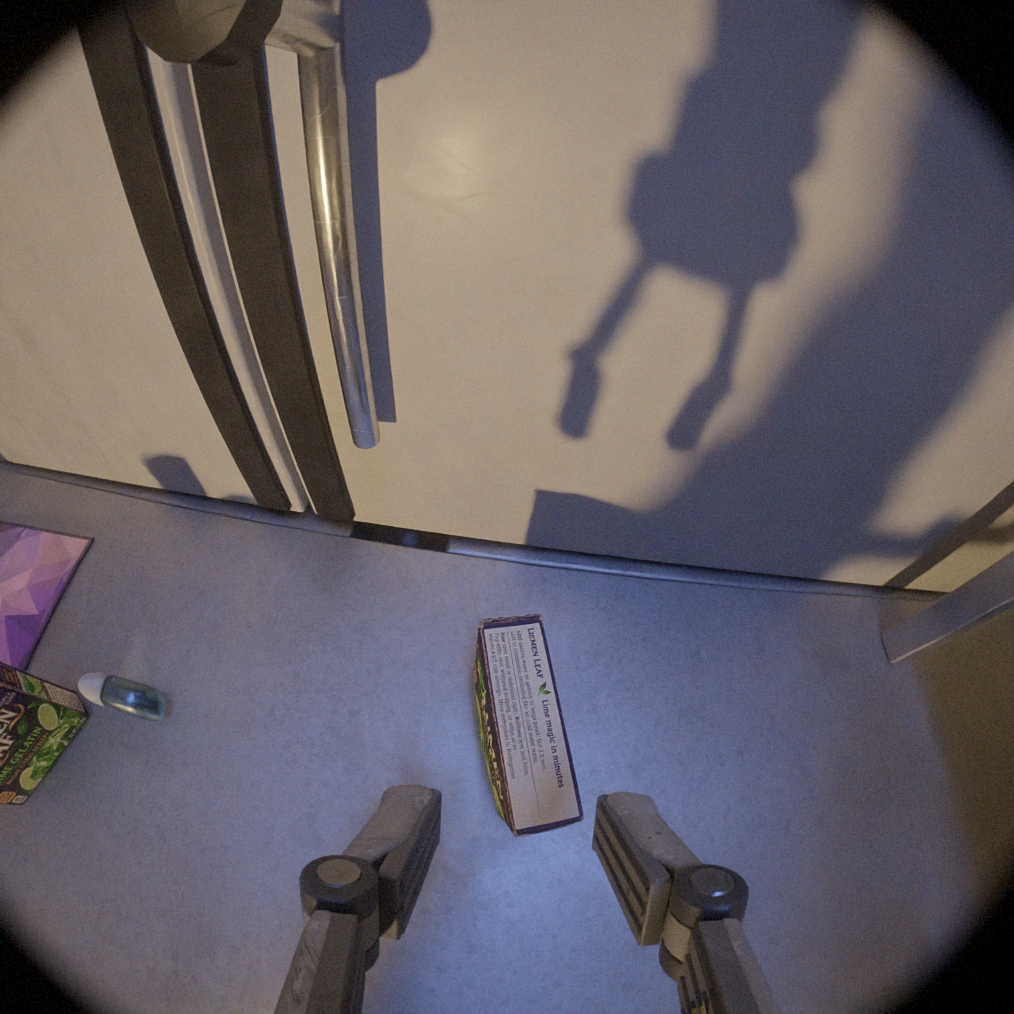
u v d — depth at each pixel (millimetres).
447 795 165
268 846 134
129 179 81
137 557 227
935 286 82
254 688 186
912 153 53
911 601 253
